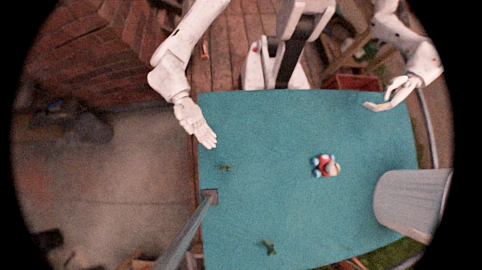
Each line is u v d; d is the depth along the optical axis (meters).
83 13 0.352
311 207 0.477
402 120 0.524
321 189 0.487
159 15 1.057
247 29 1.529
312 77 1.427
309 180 0.492
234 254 0.456
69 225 1.197
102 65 0.651
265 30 1.526
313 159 0.482
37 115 0.862
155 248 1.181
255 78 1.016
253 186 0.492
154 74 0.354
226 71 1.440
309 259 0.446
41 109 0.885
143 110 1.348
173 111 1.383
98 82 0.790
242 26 1.537
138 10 0.610
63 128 1.359
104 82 0.810
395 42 0.346
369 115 0.528
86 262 1.131
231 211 0.480
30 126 0.863
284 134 0.519
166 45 0.356
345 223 0.464
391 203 0.386
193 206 1.244
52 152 1.331
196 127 0.405
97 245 1.171
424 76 0.232
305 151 0.508
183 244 0.186
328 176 0.462
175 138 1.341
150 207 1.245
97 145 1.339
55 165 1.305
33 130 0.986
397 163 0.494
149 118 1.376
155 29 0.821
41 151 1.333
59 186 1.265
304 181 0.492
